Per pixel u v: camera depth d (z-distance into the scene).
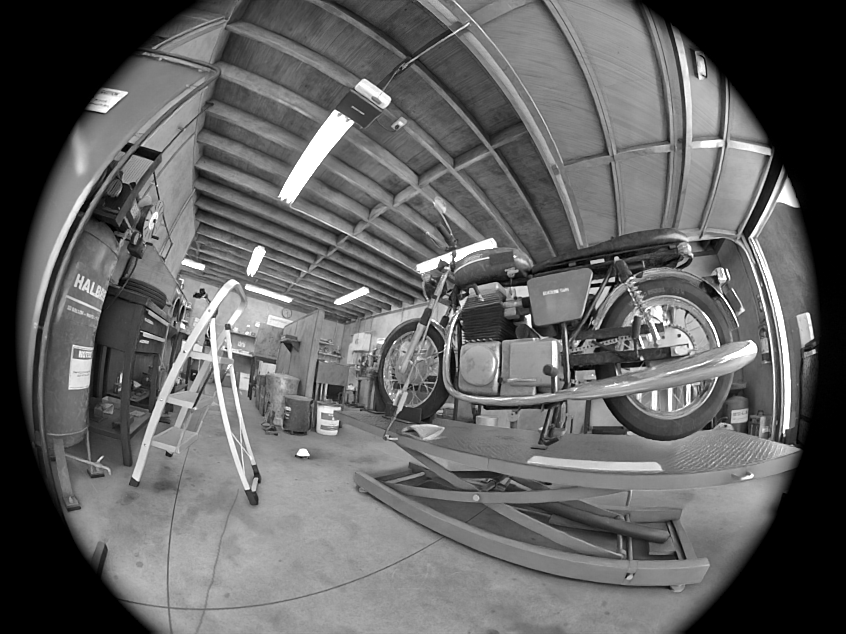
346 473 1.427
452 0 0.269
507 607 0.333
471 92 1.063
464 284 1.269
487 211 2.176
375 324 6.209
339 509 0.924
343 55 0.763
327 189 2.119
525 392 0.817
